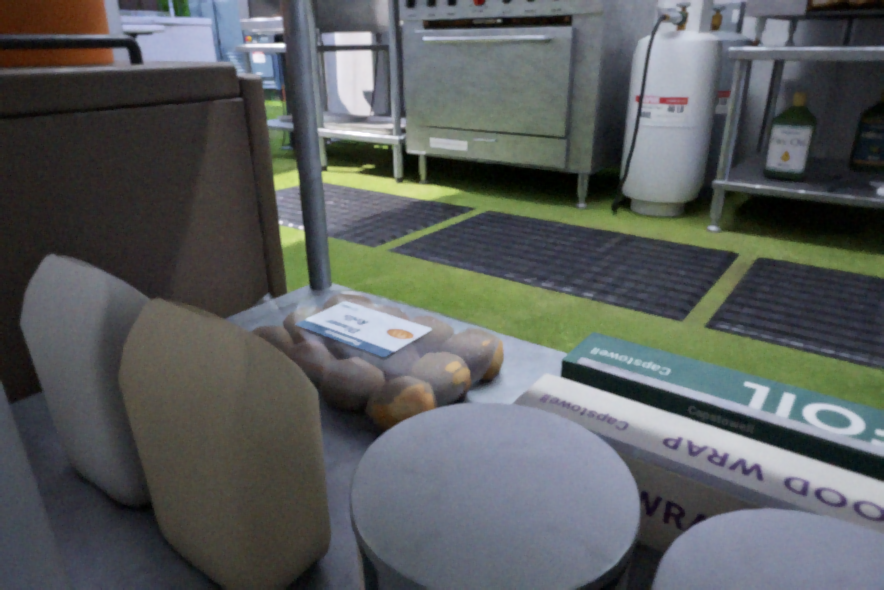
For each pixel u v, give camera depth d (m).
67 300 0.514
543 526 0.306
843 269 1.771
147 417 0.445
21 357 0.798
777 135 2.041
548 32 2.198
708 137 2.202
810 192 1.901
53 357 0.529
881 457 0.500
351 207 2.463
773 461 0.496
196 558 0.479
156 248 0.915
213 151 0.955
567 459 0.355
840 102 2.444
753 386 0.603
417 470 0.347
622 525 0.306
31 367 0.811
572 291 1.620
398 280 1.723
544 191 2.728
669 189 2.226
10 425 0.222
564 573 0.279
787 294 1.581
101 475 0.552
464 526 0.307
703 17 2.060
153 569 0.506
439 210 2.406
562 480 0.338
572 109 2.279
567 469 0.347
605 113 2.311
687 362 0.649
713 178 2.480
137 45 0.847
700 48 2.043
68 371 0.518
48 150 0.769
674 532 0.501
